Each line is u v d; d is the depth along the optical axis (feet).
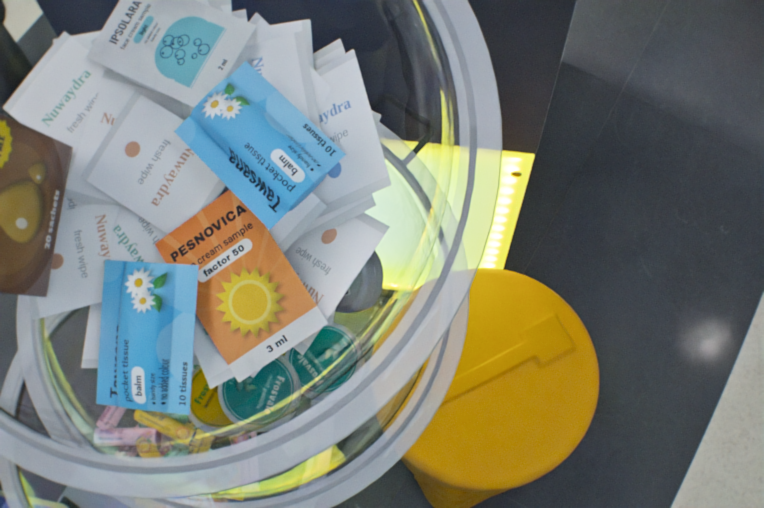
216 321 1.261
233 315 1.256
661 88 5.979
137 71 1.324
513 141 3.225
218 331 1.261
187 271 1.239
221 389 1.852
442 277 1.172
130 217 1.368
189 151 1.349
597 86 5.997
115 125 1.371
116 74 1.390
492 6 2.451
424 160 3.509
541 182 5.687
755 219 5.522
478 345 3.893
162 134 1.356
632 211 5.576
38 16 6.513
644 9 6.292
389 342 3.914
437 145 3.369
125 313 1.209
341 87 1.307
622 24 6.232
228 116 1.212
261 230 1.260
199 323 1.307
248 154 1.202
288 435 1.108
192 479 2.349
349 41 2.730
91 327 1.339
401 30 2.634
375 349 3.919
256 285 1.252
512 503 4.833
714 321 5.237
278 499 4.891
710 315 5.255
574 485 4.860
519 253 5.480
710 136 5.801
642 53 6.113
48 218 1.279
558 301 3.967
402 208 4.011
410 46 2.714
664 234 5.499
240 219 1.265
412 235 4.318
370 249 1.272
